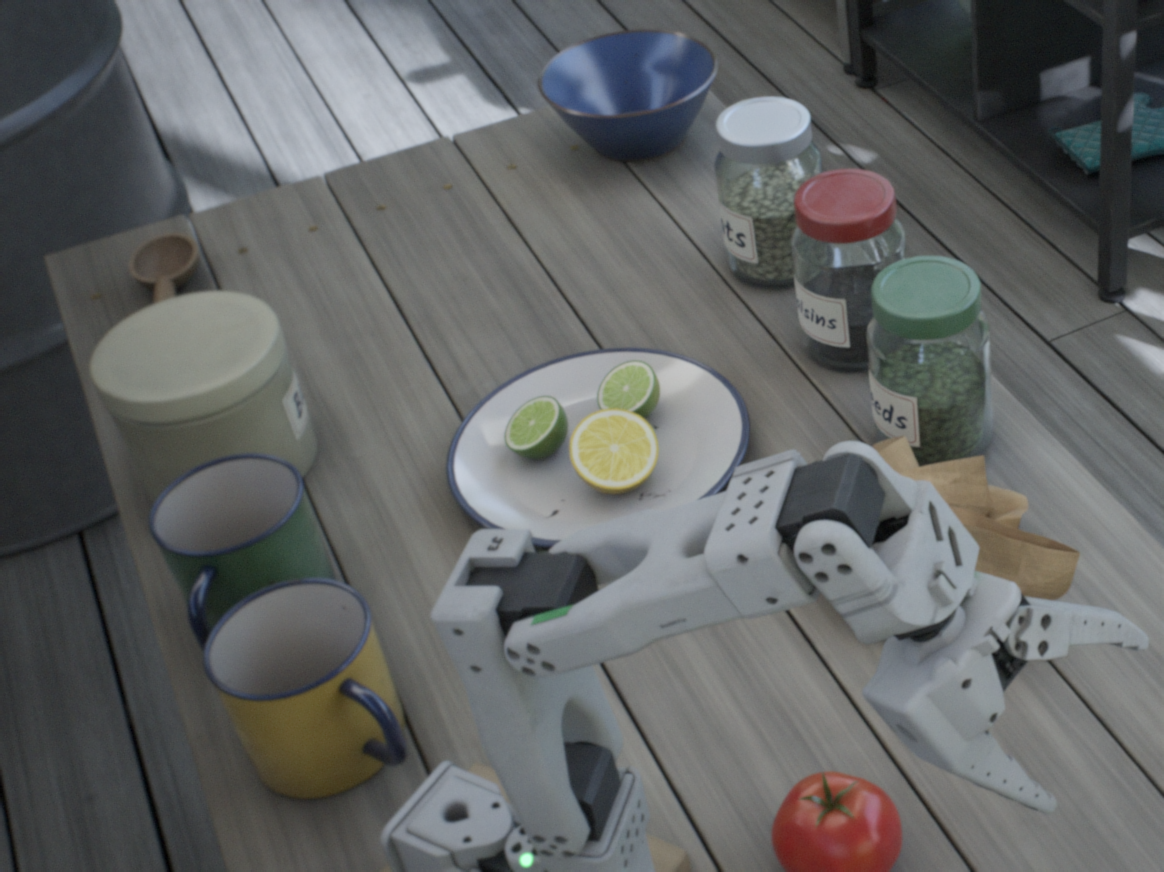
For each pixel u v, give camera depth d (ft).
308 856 2.889
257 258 4.306
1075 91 9.310
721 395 3.740
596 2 11.255
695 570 2.000
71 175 6.839
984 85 8.968
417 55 10.768
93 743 6.513
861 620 1.971
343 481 3.632
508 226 4.378
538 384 3.803
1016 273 8.685
